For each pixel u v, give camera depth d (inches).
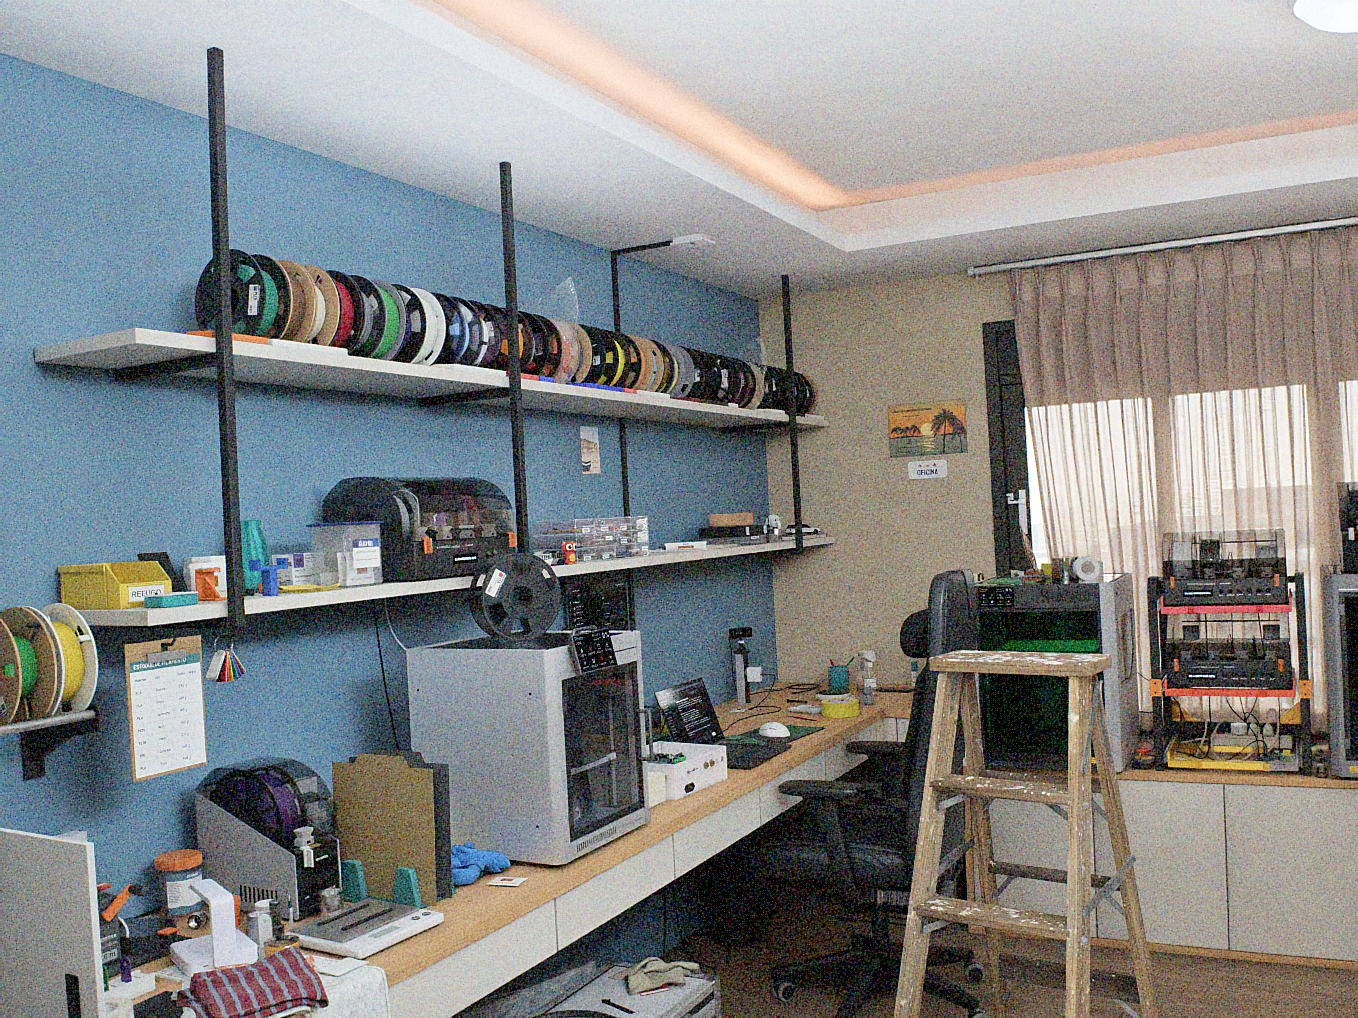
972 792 108.17
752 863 135.32
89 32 79.38
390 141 106.78
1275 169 137.82
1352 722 152.80
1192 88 125.07
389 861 89.18
